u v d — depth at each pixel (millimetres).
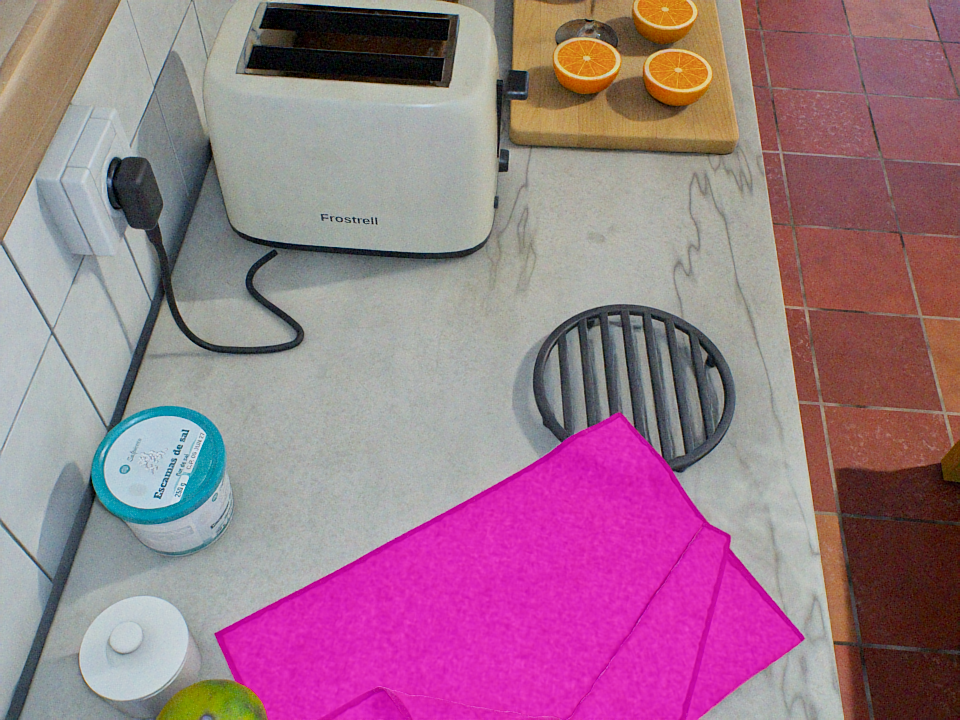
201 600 736
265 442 819
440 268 938
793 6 2727
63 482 742
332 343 882
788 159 2355
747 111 1085
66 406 737
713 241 967
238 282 922
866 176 2326
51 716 684
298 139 823
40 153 240
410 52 829
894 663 1630
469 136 820
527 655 715
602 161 1032
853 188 2301
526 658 714
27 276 662
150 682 646
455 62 824
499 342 887
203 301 907
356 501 788
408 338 887
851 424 1909
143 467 708
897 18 2705
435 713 682
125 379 876
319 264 937
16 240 643
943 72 2568
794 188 2296
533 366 872
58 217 692
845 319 2065
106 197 698
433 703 687
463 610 735
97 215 689
